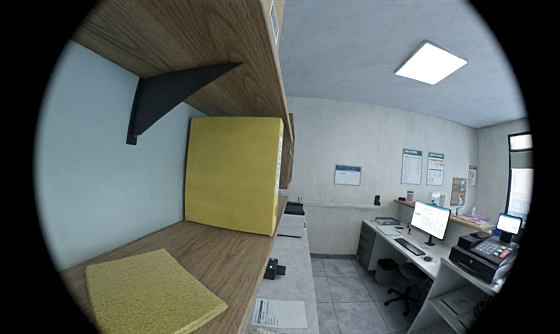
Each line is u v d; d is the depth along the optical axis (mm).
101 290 96
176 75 238
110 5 67
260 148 407
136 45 149
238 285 206
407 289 1222
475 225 826
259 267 261
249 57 213
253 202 408
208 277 212
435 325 702
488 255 436
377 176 2379
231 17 135
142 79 244
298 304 557
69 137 123
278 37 252
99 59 141
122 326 70
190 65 226
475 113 1618
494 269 335
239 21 142
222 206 416
